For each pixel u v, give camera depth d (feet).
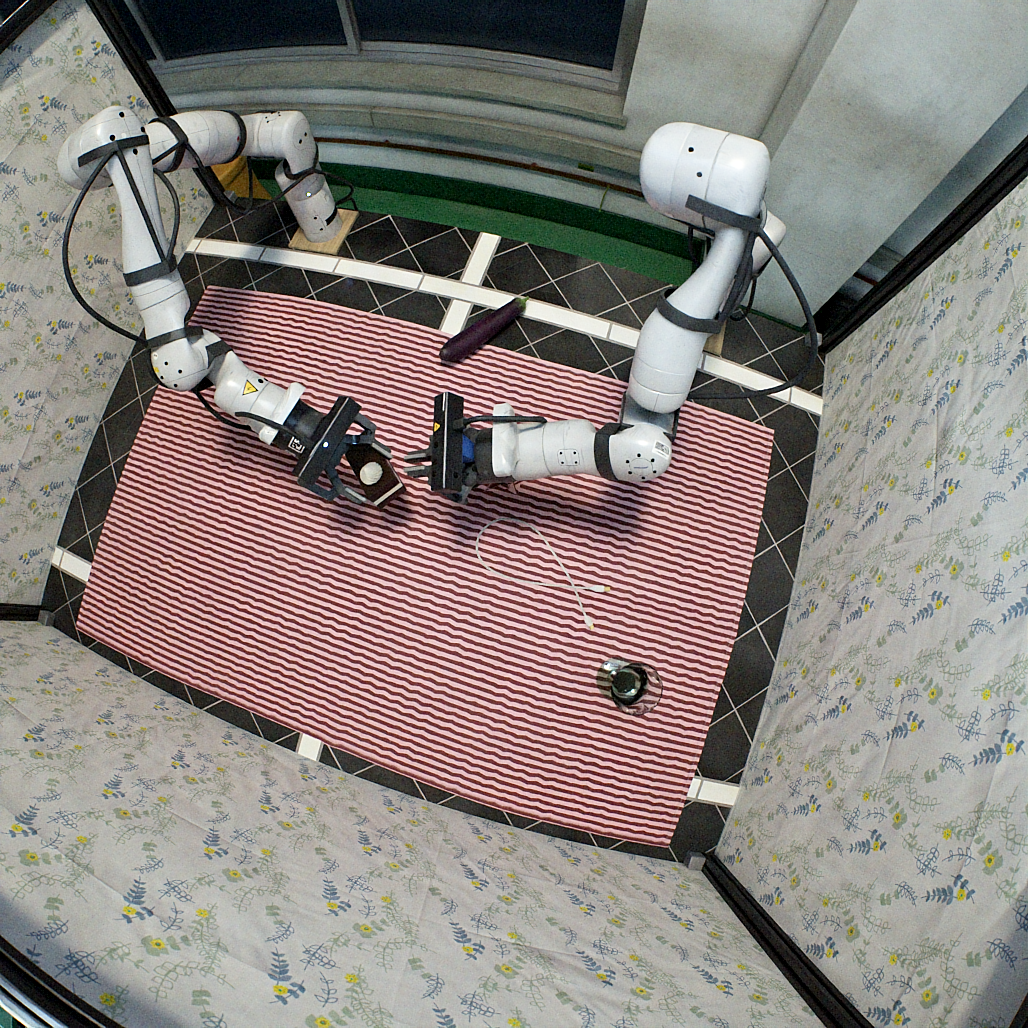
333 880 1.668
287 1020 0.895
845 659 2.250
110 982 0.730
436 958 1.385
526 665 2.918
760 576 3.019
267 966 1.074
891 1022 0.972
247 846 1.663
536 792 2.792
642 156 1.231
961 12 1.625
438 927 1.576
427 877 1.925
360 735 2.834
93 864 1.118
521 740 2.844
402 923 1.536
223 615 2.935
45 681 2.101
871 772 1.764
